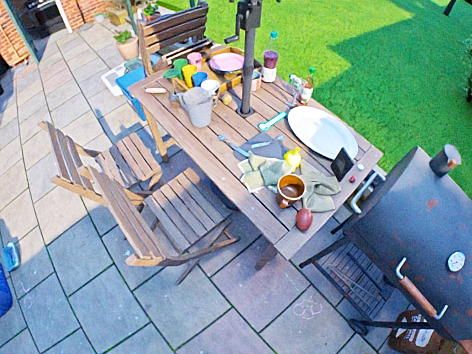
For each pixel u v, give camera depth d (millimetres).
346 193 842
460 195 507
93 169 806
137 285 1341
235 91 1127
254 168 877
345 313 1227
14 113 2253
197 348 1160
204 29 1322
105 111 2116
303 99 1047
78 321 1201
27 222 1534
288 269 1388
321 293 1305
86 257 1418
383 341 1104
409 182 547
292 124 980
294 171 892
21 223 1527
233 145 947
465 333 417
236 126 1008
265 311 1266
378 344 1099
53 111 2188
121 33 2363
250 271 1388
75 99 2257
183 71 1051
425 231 512
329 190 843
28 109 2258
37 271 1343
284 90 1137
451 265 454
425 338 835
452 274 456
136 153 1280
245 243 1476
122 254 1438
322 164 908
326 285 1324
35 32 3844
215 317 1253
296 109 1026
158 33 1123
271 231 777
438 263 485
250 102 1085
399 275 539
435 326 534
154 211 1107
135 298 1303
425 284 520
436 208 503
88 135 1963
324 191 833
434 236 495
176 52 1240
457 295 442
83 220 1552
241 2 592
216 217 1090
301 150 942
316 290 1317
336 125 990
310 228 778
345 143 952
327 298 1285
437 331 538
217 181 874
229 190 855
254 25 661
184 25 1185
